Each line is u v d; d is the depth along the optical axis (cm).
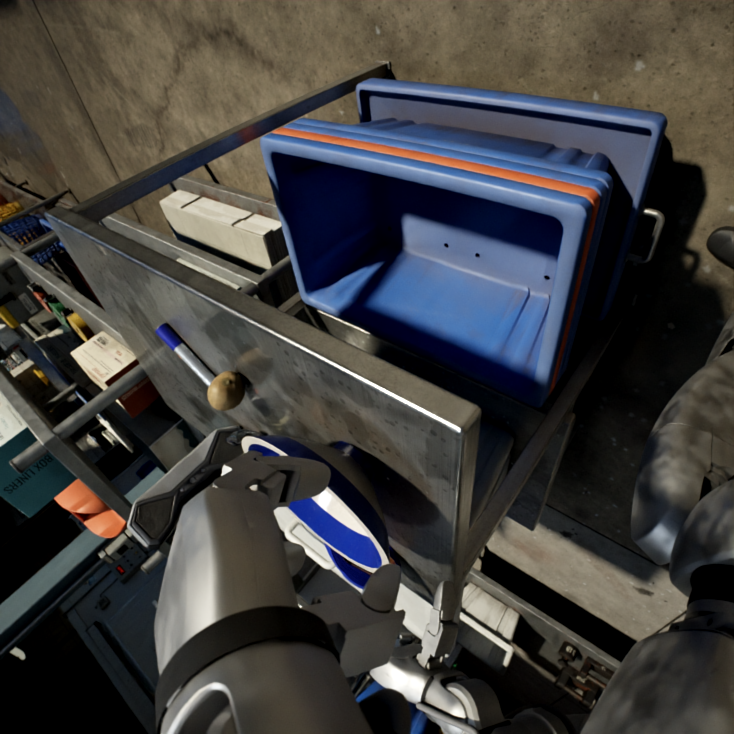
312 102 98.1
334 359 39.7
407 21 100.9
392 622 19.5
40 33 208.4
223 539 16.9
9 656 547.3
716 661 29.4
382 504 53.8
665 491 52.0
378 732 12.3
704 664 29.7
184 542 18.0
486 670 450.1
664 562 51.2
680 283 99.7
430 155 70.9
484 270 103.1
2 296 279.7
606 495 162.3
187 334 60.2
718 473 53.4
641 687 32.9
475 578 232.3
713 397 60.4
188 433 129.4
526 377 87.0
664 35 74.3
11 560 738.1
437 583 60.4
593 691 218.6
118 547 217.3
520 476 79.8
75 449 116.9
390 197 106.8
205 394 74.5
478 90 88.0
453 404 34.9
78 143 262.2
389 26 104.2
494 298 100.0
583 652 206.4
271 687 12.1
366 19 106.5
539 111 82.1
